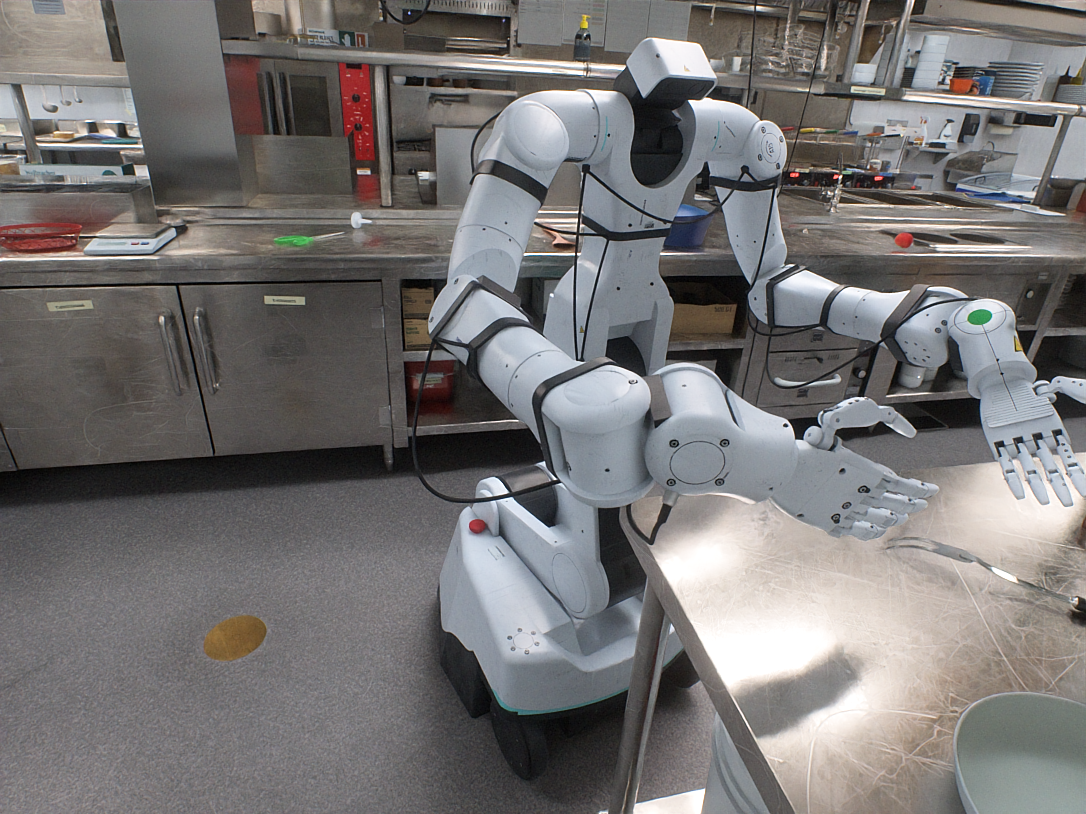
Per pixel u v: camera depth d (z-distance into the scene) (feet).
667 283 8.570
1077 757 1.541
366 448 8.238
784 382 8.084
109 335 6.061
